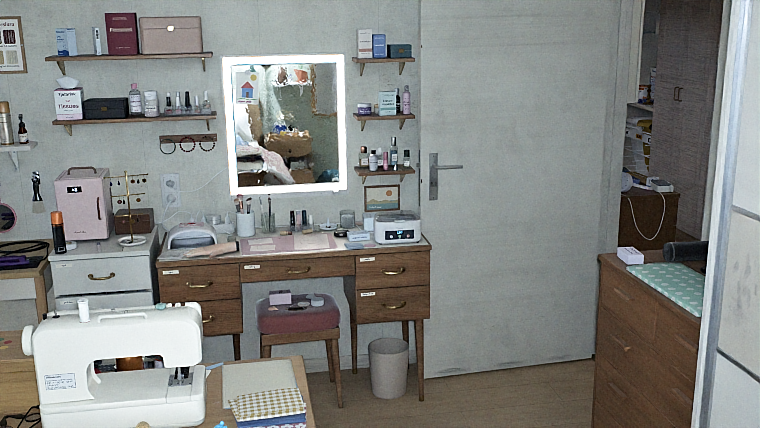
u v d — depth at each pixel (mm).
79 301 1937
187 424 2010
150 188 3620
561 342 3992
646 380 2547
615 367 2767
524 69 3593
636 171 7252
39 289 3244
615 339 2702
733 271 1843
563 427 3429
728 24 2781
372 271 3412
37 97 3443
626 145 7382
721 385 1916
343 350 3977
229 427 2021
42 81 3430
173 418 1998
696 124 5929
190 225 3436
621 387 2725
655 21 7016
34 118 3462
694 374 2265
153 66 3491
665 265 2643
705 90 5790
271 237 3553
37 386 2096
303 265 3353
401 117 3578
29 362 2077
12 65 3388
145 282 3300
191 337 1976
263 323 3448
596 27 3624
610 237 3955
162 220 3553
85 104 3361
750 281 1782
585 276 3931
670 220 4116
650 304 2494
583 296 3957
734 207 1819
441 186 3637
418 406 3622
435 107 3538
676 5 6109
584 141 3750
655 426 2505
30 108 3449
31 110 3452
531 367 3987
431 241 3692
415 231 3435
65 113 3357
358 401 3674
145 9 3427
